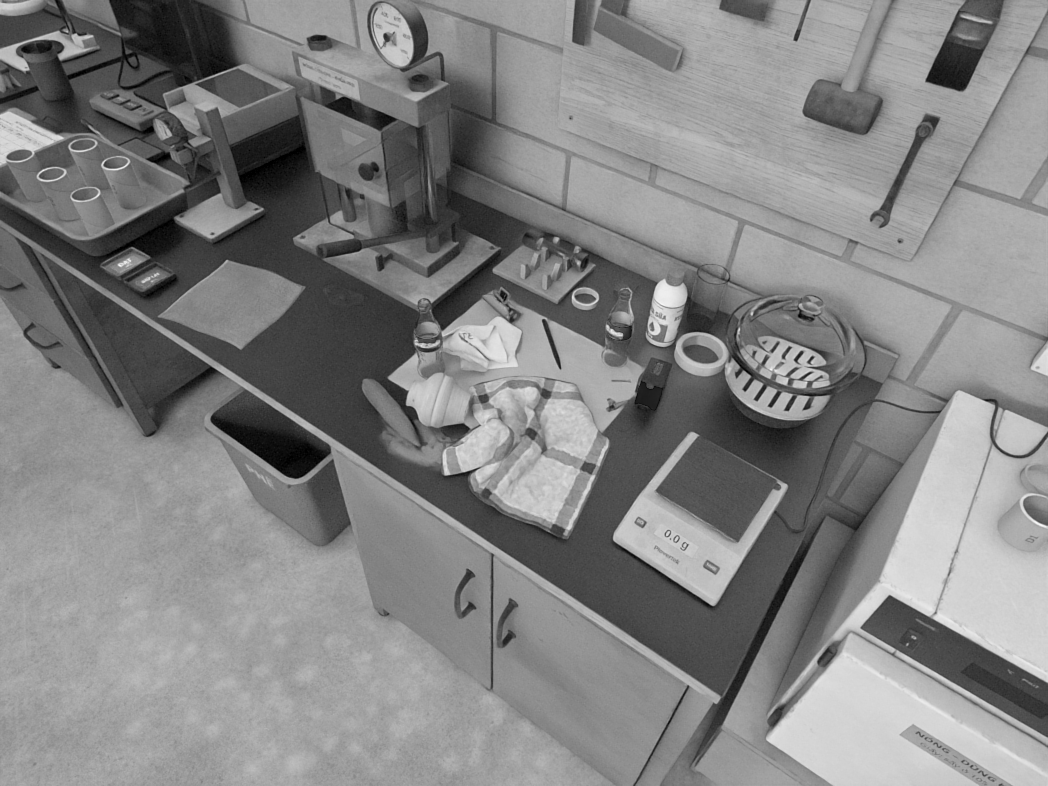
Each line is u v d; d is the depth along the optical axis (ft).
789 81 3.796
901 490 3.978
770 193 4.233
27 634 5.877
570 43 4.414
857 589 3.622
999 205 3.630
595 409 4.287
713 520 3.566
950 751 3.352
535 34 4.592
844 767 3.997
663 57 3.985
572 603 3.533
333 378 4.369
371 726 5.508
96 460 7.044
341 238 5.216
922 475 3.584
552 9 4.418
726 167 4.298
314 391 4.292
